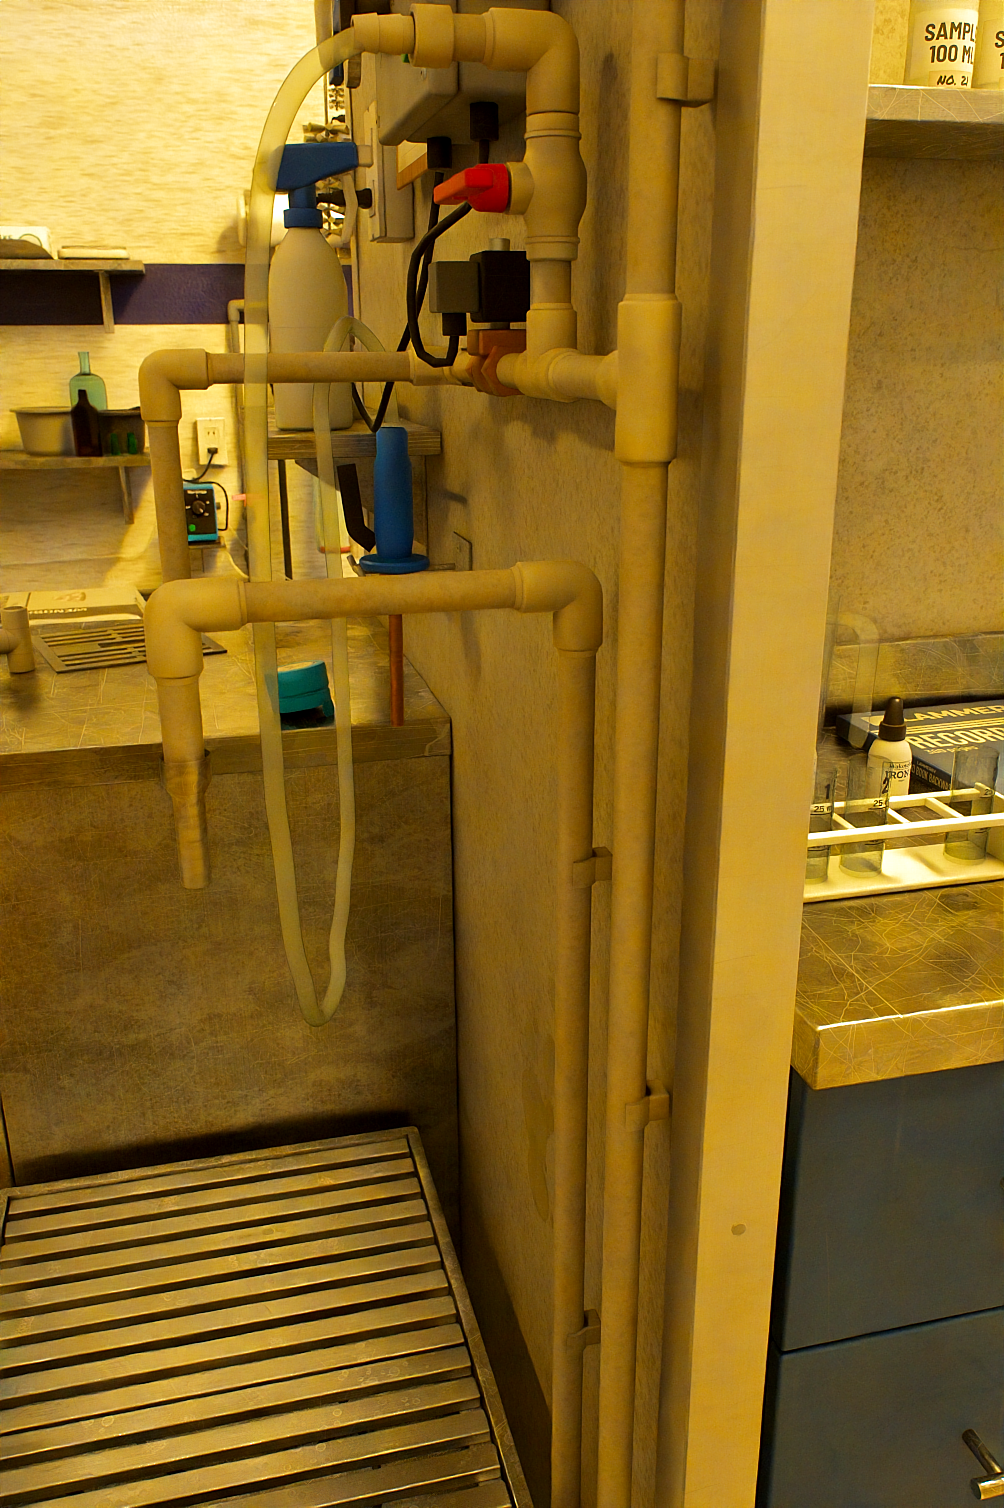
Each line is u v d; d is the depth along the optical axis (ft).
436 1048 4.347
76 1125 4.102
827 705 3.782
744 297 1.657
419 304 3.042
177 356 2.862
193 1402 3.224
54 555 10.715
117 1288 3.614
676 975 2.164
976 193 3.441
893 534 3.712
